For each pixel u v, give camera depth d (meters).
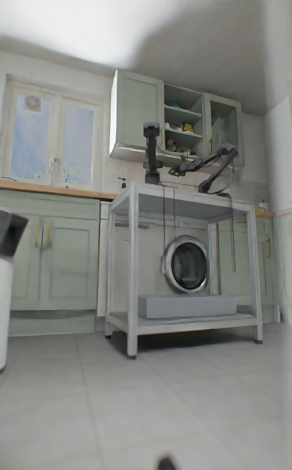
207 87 2.783
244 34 2.170
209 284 1.927
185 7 1.961
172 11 1.992
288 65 2.476
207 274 1.959
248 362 1.141
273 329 1.916
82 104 2.619
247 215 1.608
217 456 0.530
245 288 2.115
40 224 1.674
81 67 2.540
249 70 2.545
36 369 1.020
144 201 1.569
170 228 2.002
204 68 2.531
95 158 2.576
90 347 1.360
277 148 3.003
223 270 2.064
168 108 2.507
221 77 2.641
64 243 1.712
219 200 1.500
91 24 2.104
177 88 2.565
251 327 1.989
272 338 1.618
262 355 1.249
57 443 0.566
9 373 0.973
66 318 1.698
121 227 1.833
